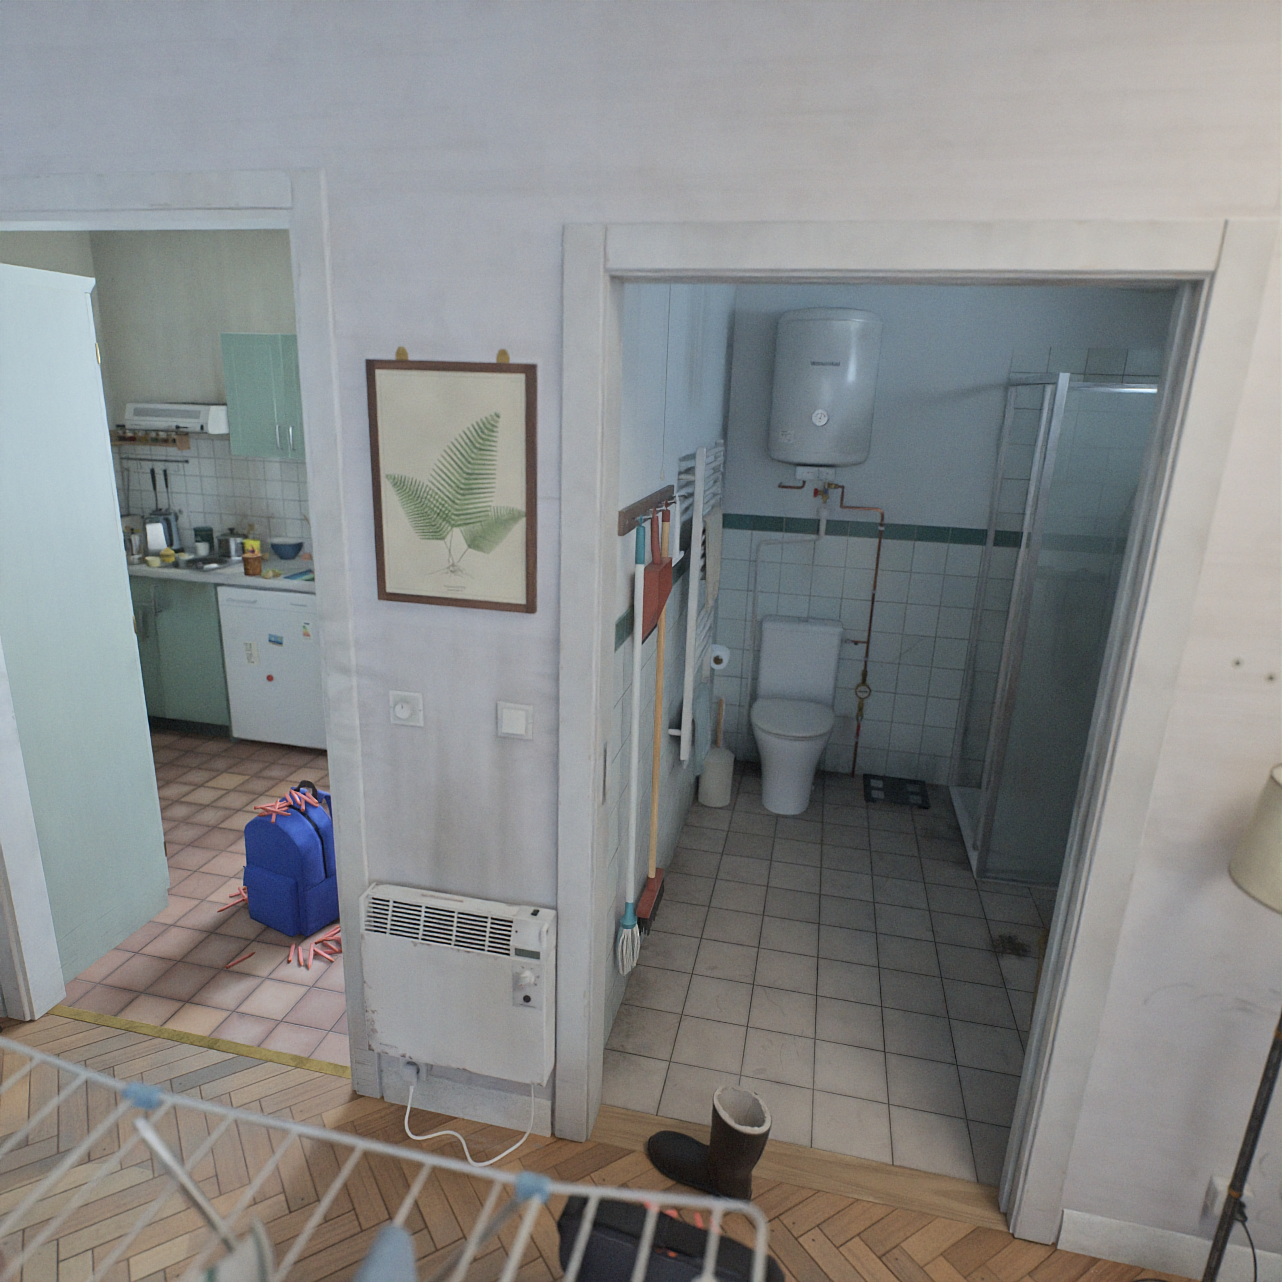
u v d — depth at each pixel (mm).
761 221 1522
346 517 1872
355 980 2207
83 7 1701
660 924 3096
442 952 2009
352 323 1753
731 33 1466
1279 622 1524
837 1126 2263
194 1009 2610
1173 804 1650
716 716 4468
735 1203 946
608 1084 2375
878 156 1467
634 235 1573
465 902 2023
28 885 2472
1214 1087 1786
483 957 1986
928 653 4138
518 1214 1998
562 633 1818
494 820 2001
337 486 1842
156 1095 1119
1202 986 1734
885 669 4206
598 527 1743
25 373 2367
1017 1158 1984
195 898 3164
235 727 4444
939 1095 2375
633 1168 2126
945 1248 1951
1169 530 1509
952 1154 2190
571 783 1911
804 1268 1896
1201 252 1389
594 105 1544
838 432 3546
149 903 3017
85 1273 1835
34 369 2392
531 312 1668
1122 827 1667
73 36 1721
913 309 3758
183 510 4807
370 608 1922
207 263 4424
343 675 1967
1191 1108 1810
